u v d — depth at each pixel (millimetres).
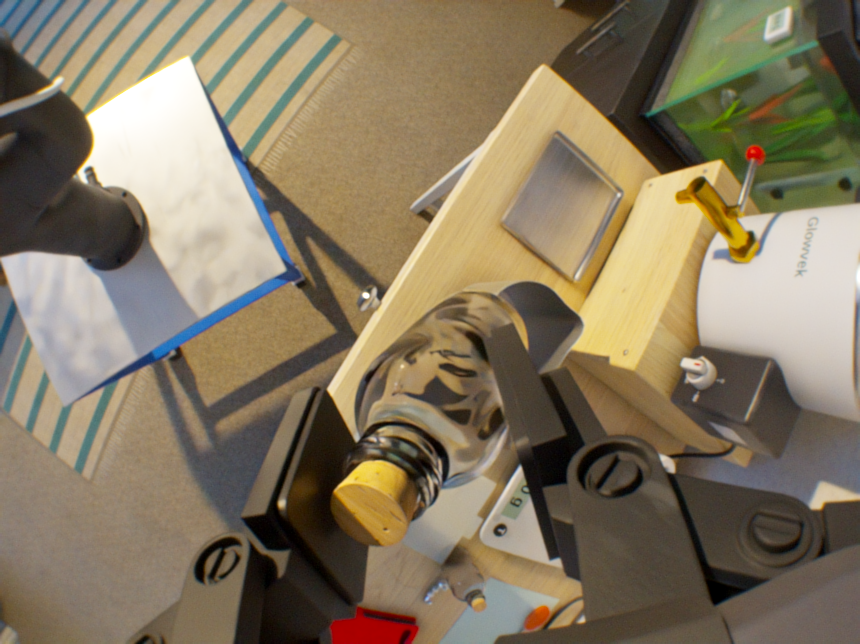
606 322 436
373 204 1196
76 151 271
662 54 566
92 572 1009
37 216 286
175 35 996
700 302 367
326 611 61
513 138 463
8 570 902
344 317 1195
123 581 1041
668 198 444
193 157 541
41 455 960
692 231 379
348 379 433
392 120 1192
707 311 358
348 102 1156
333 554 68
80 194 366
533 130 469
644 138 559
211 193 553
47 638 937
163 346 886
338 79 1143
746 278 314
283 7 1075
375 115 1179
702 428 377
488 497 483
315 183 1150
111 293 521
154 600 1072
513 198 460
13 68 168
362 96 1165
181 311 552
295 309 1159
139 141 516
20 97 184
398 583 461
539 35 1297
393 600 461
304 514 64
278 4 1070
